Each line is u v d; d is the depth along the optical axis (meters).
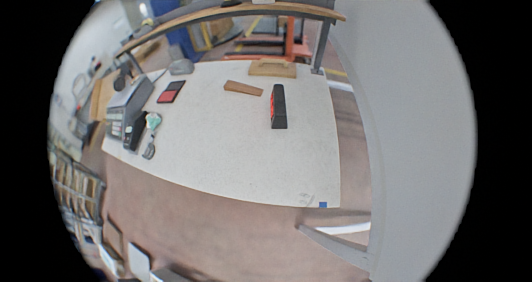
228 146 0.414
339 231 0.684
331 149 0.395
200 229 0.911
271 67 0.547
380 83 0.233
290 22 1.300
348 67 0.428
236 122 0.451
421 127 0.118
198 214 0.971
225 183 0.364
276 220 0.946
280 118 0.376
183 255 0.782
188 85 0.561
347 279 0.604
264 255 0.815
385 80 0.212
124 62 2.087
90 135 1.496
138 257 0.620
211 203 1.016
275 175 0.369
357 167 1.090
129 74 0.408
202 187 0.359
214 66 0.614
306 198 0.336
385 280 0.073
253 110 0.470
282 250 0.829
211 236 0.888
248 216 0.968
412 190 0.121
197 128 0.448
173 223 0.918
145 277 0.505
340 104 1.424
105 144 0.445
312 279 0.671
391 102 0.200
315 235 0.548
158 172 0.378
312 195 0.339
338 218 0.908
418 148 0.123
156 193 1.038
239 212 0.983
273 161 0.388
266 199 0.341
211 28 1.955
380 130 0.242
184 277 0.629
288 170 0.374
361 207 0.921
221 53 2.026
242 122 0.450
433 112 0.087
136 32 0.327
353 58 0.354
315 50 0.993
